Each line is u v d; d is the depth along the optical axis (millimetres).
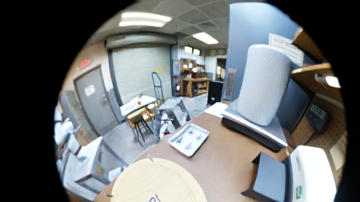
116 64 772
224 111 324
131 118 1466
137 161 193
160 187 153
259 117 248
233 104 404
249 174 197
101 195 72
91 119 797
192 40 1824
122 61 860
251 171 203
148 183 154
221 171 208
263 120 248
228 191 165
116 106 1435
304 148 96
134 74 1412
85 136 449
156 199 129
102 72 558
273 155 243
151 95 2306
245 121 278
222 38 1468
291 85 275
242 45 349
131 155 1107
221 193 162
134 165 181
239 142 294
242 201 141
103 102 1017
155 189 147
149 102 1039
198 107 2580
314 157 57
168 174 182
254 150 265
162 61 1853
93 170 197
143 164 190
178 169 195
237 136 319
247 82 226
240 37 299
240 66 499
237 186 173
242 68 500
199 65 3300
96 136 1016
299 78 136
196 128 322
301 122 261
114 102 1326
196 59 2912
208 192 165
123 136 1425
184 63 2598
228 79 611
